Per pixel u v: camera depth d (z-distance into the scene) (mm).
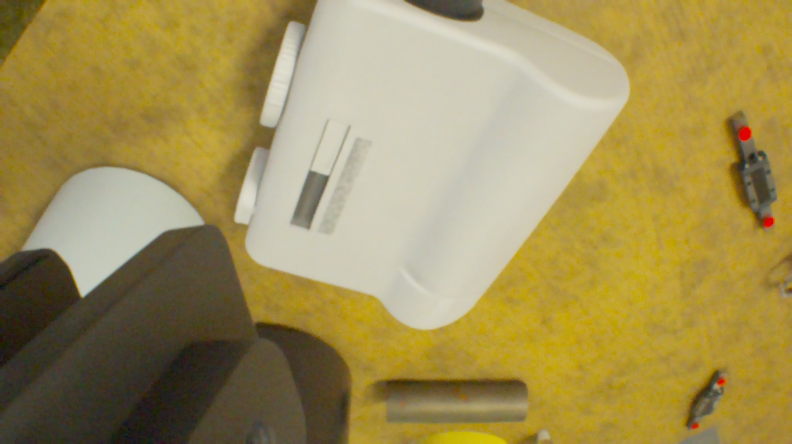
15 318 54
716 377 427
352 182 230
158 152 294
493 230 227
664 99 266
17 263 58
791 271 328
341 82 197
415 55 188
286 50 206
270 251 262
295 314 377
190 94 271
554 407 454
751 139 270
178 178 305
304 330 388
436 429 476
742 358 418
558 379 426
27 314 56
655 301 366
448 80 195
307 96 204
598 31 244
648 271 347
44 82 263
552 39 212
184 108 276
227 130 285
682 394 450
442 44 185
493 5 213
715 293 362
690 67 252
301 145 218
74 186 279
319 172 230
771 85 253
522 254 338
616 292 360
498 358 406
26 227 332
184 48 254
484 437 478
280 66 206
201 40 252
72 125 281
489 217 222
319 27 187
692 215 315
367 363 412
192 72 263
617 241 330
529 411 457
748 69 249
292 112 212
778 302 370
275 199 240
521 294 361
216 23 246
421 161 221
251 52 257
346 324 383
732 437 521
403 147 217
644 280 352
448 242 237
